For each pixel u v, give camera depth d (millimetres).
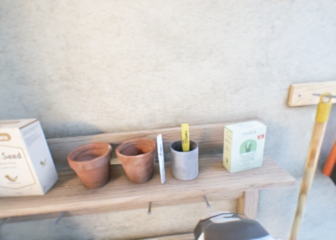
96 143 450
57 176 455
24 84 451
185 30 435
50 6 400
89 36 425
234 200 628
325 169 582
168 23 427
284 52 468
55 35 419
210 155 513
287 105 519
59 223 609
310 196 646
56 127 495
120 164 502
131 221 628
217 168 454
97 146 452
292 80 495
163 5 414
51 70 445
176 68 463
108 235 643
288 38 457
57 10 403
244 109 515
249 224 166
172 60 456
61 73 448
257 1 424
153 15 419
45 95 464
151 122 509
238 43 453
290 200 646
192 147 449
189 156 398
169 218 635
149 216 626
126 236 650
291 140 560
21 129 358
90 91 468
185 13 422
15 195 410
